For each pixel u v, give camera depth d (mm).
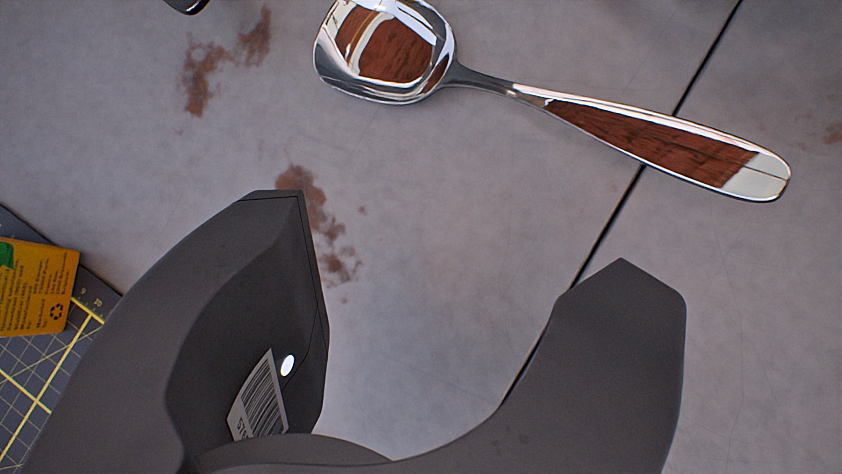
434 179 270
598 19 266
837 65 249
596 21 266
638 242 253
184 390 103
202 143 290
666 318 115
